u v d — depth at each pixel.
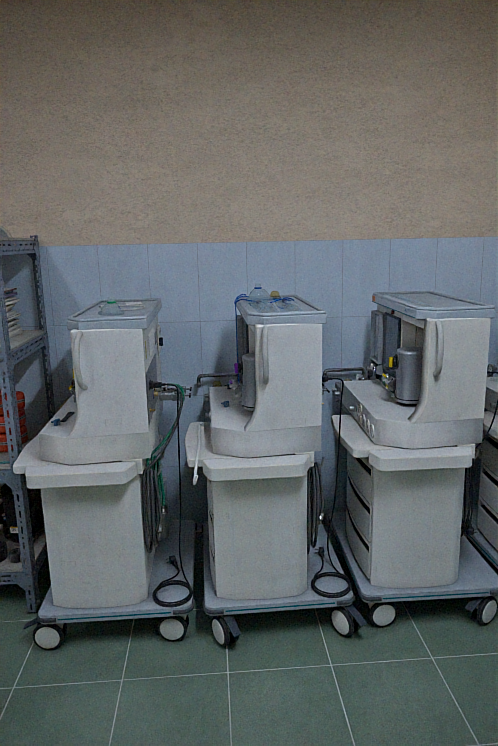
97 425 2.133
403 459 2.164
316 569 2.540
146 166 2.817
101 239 2.878
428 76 2.820
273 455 2.217
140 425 2.167
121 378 2.113
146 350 2.206
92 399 2.107
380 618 2.409
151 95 2.749
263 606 2.310
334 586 2.413
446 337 2.155
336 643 2.343
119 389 2.120
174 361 3.040
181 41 2.706
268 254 2.953
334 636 2.385
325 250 2.969
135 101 2.749
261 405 2.141
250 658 2.270
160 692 2.108
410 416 2.258
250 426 2.156
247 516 2.253
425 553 2.355
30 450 2.320
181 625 2.345
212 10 2.687
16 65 2.678
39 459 2.221
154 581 2.476
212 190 2.865
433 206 2.961
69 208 2.834
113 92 2.734
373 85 2.811
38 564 2.622
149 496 2.271
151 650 2.326
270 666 2.225
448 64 2.815
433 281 3.047
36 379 3.008
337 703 2.041
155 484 2.287
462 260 3.033
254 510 2.247
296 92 2.793
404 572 2.375
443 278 3.047
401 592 2.363
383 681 2.138
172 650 2.323
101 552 2.249
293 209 2.914
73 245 2.874
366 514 2.405
